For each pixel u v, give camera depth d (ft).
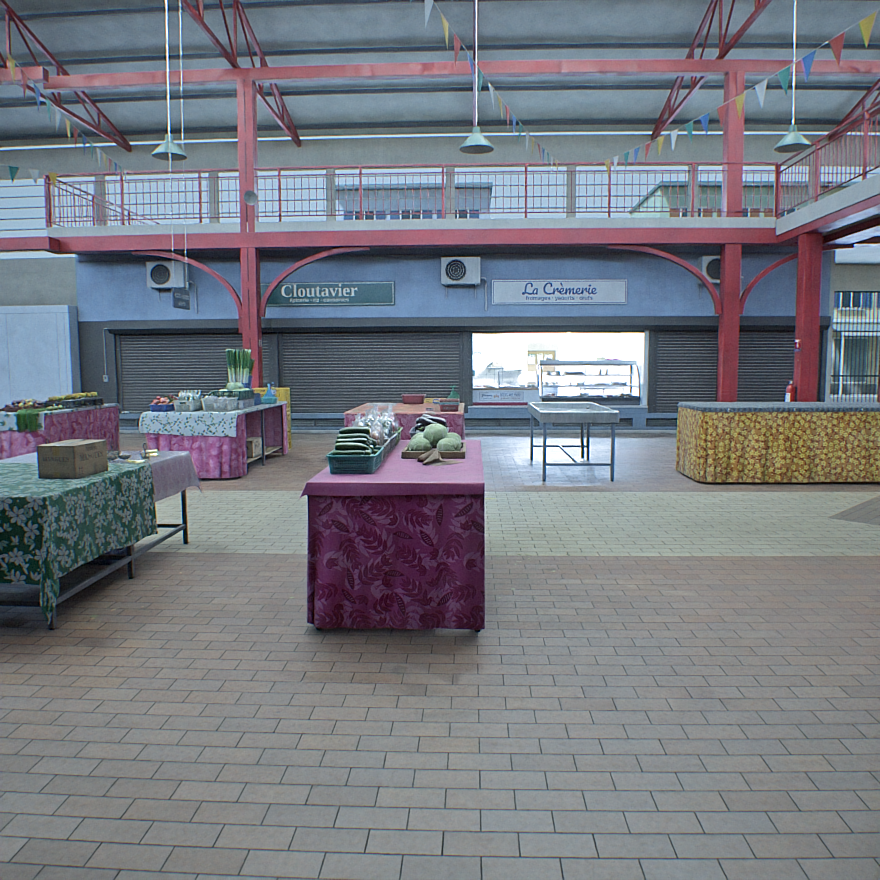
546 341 63.763
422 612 13.445
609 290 49.074
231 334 50.855
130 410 51.726
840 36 22.594
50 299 65.233
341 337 50.560
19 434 31.496
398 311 49.922
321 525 13.472
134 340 51.188
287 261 49.883
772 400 49.747
